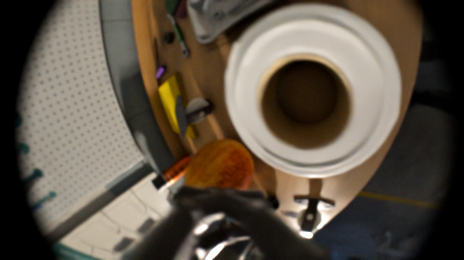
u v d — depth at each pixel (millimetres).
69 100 109
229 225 73
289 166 109
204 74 195
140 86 313
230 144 178
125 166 283
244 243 2102
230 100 117
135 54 261
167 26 190
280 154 110
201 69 193
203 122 271
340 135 65
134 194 304
